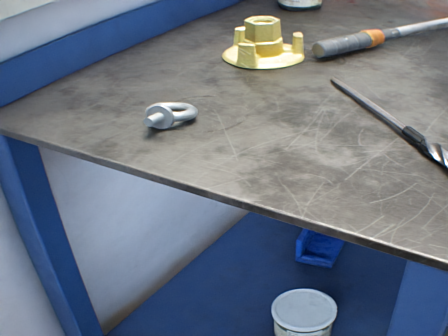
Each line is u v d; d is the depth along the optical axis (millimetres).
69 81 734
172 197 1101
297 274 1150
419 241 462
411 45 817
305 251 1188
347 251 1201
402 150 576
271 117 635
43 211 756
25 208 735
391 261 1172
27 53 679
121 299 1088
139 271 1104
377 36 787
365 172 545
